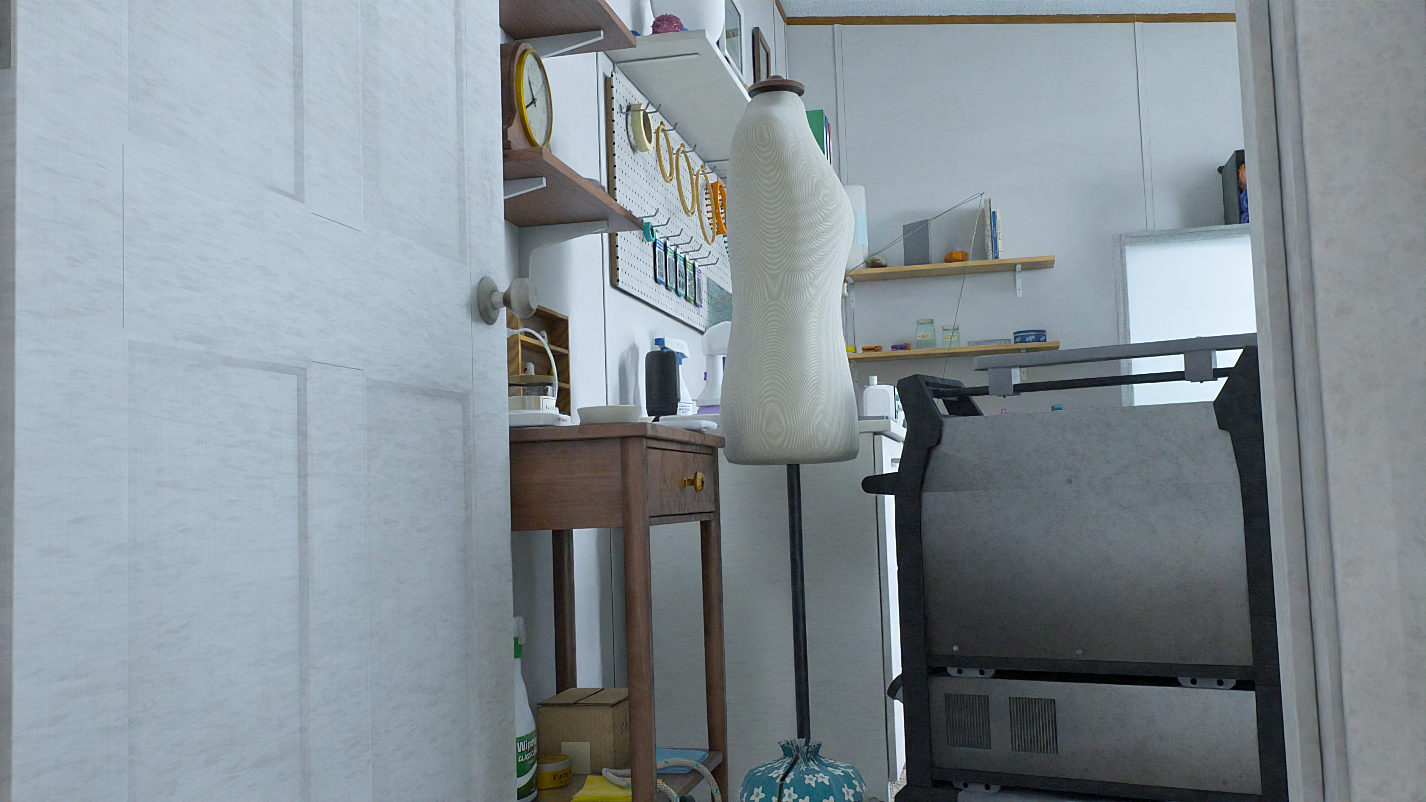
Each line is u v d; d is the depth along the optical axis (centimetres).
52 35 96.4
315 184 130.4
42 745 91.7
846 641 262.0
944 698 226.4
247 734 115.1
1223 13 515.7
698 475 201.1
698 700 267.8
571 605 229.3
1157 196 517.4
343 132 136.3
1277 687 197.6
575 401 254.4
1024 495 220.6
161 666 104.6
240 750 114.0
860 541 262.7
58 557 94.1
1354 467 61.2
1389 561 60.4
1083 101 526.3
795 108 239.0
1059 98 528.5
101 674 97.7
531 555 226.5
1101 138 523.7
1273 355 65.8
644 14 322.4
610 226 230.2
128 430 103.1
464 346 161.9
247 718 115.2
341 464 132.3
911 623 229.5
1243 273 450.9
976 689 223.4
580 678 248.8
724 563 268.6
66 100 97.4
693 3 308.1
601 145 278.8
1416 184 61.1
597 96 279.3
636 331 300.3
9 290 91.7
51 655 93.0
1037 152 528.9
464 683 158.3
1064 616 216.0
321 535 128.0
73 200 97.5
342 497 132.2
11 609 89.9
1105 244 520.5
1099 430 216.5
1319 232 62.3
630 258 290.7
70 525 95.4
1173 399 453.9
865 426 263.6
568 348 239.8
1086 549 214.6
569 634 228.0
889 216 540.6
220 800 111.0
